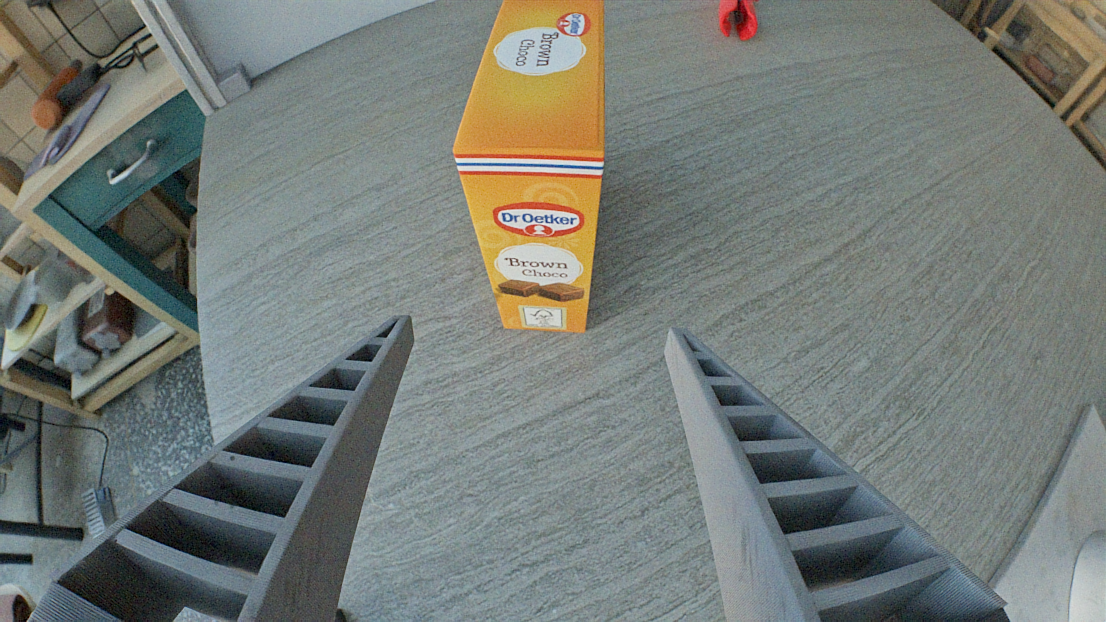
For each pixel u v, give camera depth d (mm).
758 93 451
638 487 279
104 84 528
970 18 2057
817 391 303
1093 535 202
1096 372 292
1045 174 440
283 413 64
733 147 409
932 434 283
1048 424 274
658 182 387
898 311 331
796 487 55
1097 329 317
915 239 366
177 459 981
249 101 472
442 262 353
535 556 261
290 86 477
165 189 980
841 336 322
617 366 315
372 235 366
